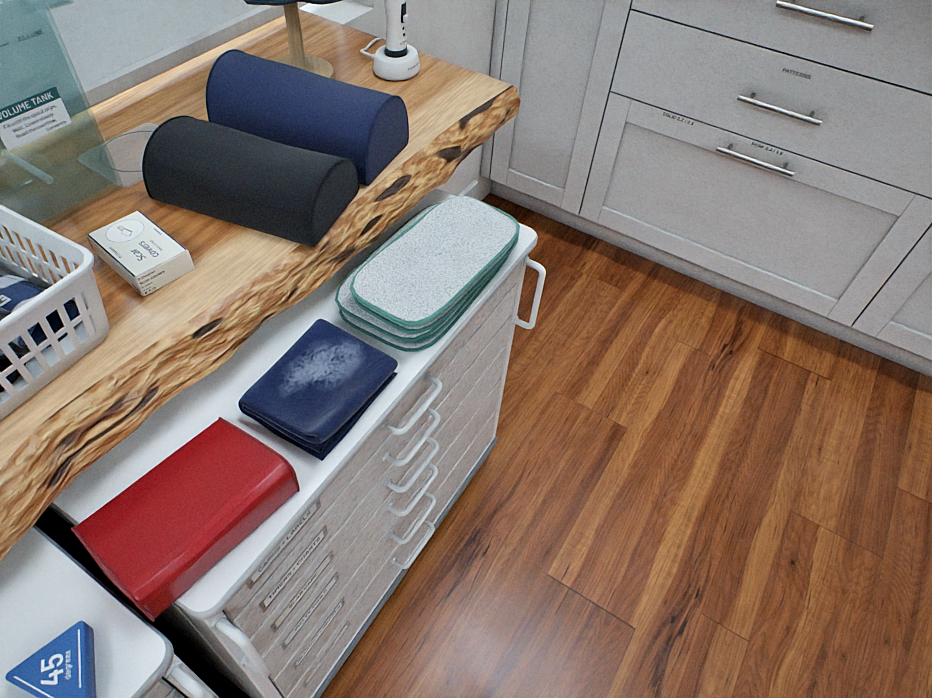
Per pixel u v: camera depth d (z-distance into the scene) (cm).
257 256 74.8
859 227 145.5
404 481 95.5
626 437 150.5
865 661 120.8
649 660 118.9
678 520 137.5
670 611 124.9
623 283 184.8
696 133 151.3
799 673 118.8
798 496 142.7
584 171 174.8
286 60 102.0
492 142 185.8
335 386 71.5
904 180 133.9
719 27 134.4
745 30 132.2
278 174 74.0
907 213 137.6
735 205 158.1
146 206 79.6
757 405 158.6
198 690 58.4
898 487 145.5
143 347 65.2
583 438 149.7
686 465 146.4
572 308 177.2
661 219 172.0
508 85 104.0
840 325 171.7
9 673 51.7
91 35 87.1
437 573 127.4
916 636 124.3
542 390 158.2
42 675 51.7
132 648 55.3
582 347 168.1
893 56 121.6
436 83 103.2
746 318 178.0
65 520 69.8
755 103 136.4
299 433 67.4
